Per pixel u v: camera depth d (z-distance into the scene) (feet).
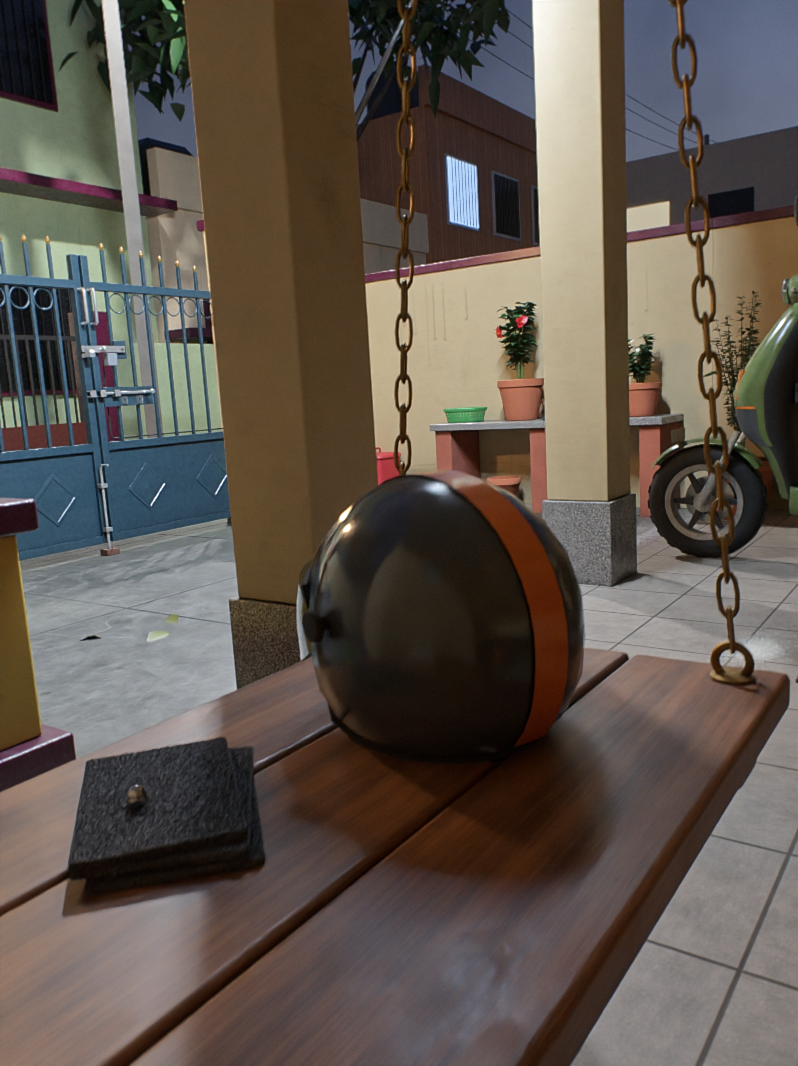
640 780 2.000
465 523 2.078
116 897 1.648
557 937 1.450
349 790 2.037
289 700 2.672
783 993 3.234
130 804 1.879
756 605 8.636
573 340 9.595
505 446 17.155
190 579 11.615
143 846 1.716
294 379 5.365
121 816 1.857
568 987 1.330
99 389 13.750
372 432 5.968
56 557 14.044
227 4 5.171
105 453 13.899
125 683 7.364
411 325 3.098
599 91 8.974
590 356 9.513
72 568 12.964
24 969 1.450
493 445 17.309
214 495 15.940
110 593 11.028
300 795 2.027
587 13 8.909
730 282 14.222
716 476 2.539
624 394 9.952
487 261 16.629
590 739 2.246
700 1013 3.158
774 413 9.719
